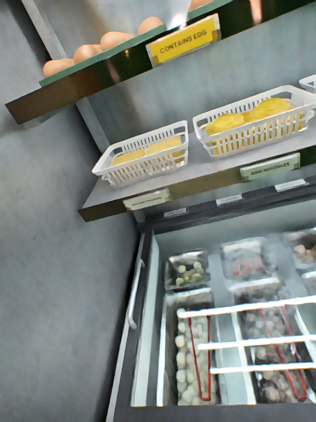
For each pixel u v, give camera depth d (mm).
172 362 670
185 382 622
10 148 460
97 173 580
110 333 630
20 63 550
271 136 525
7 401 341
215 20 345
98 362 554
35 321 418
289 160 460
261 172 479
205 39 356
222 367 570
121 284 755
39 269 455
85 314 552
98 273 645
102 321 609
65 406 435
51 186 548
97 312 598
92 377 522
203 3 385
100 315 607
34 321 417
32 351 399
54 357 438
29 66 579
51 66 458
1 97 470
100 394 534
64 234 550
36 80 592
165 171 580
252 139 513
